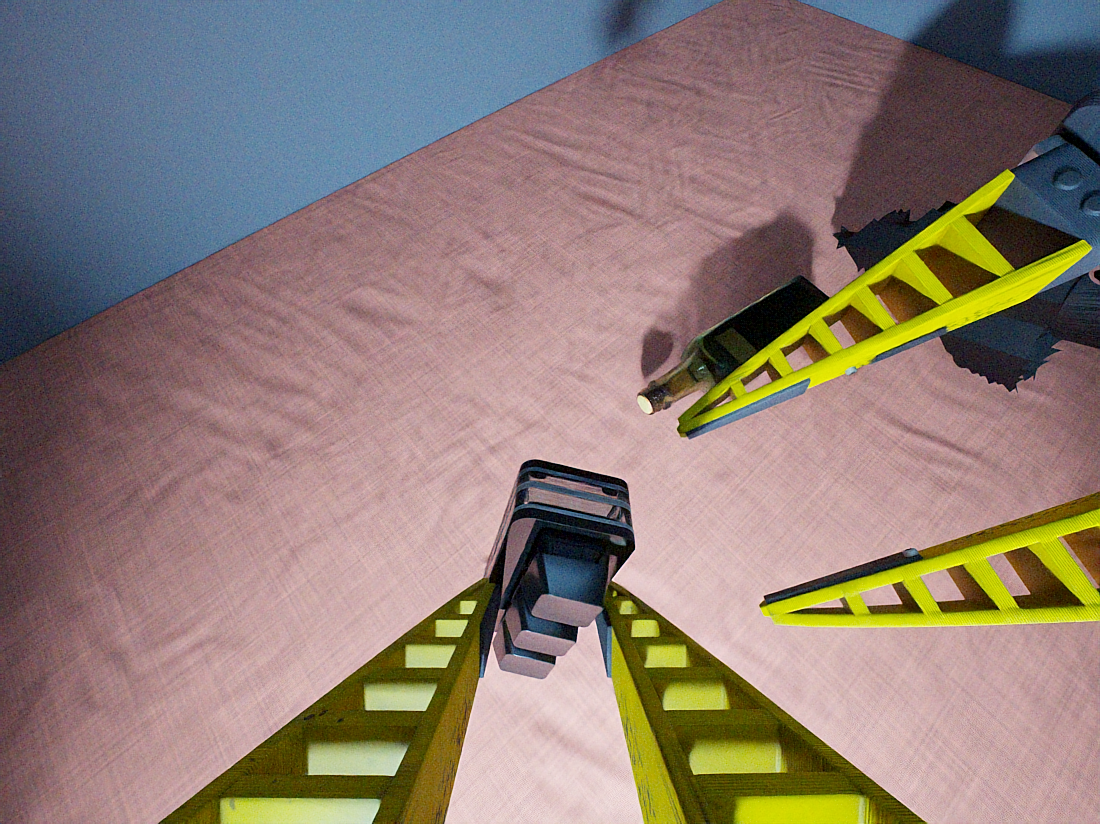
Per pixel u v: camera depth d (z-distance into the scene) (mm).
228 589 325
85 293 438
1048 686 283
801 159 546
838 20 717
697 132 577
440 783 55
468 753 276
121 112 369
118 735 284
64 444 386
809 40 687
